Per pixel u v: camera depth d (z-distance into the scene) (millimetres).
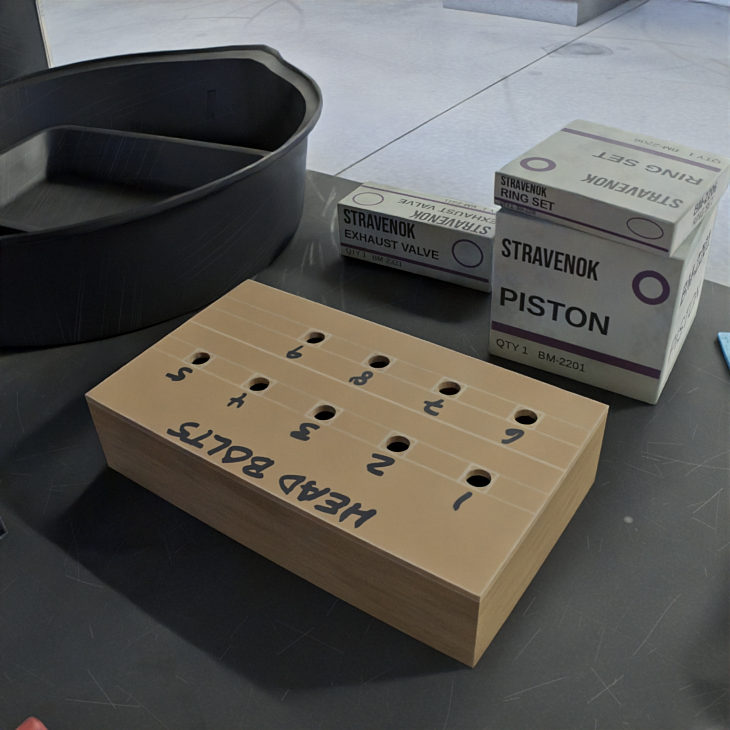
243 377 395
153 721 300
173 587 355
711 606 328
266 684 313
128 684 314
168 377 398
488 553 301
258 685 313
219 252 521
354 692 309
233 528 371
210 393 387
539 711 296
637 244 387
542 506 318
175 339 425
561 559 357
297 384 389
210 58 725
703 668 304
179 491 384
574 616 331
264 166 501
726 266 1105
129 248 476
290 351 411
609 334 428
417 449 349
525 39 2088
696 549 354
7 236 437
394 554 303
